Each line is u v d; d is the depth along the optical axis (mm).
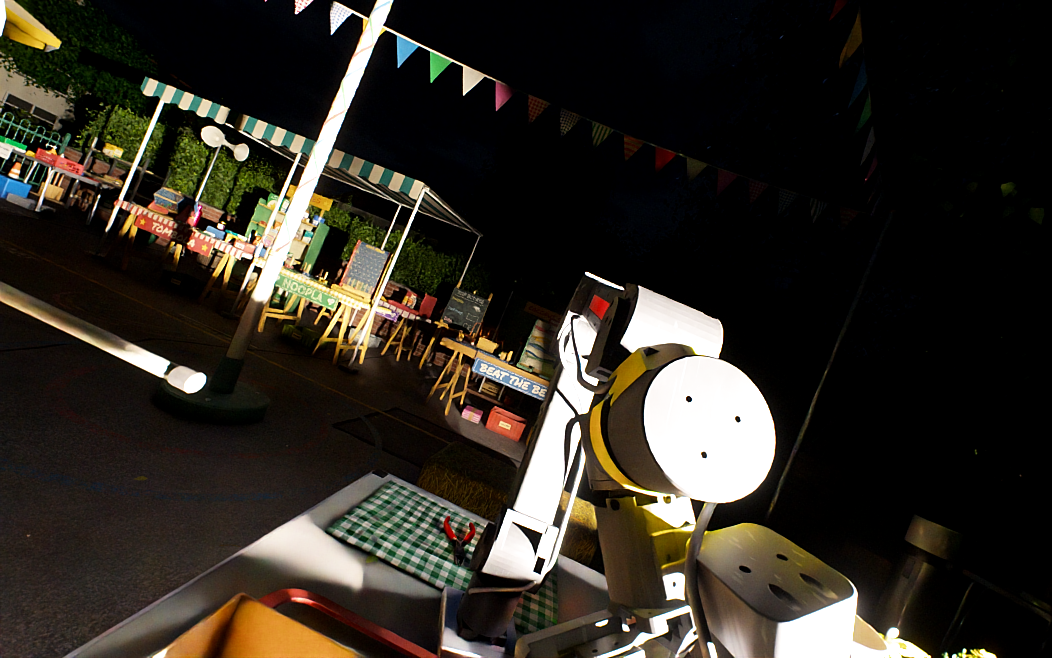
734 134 7647
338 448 2317
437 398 4513
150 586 1076
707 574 151
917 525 2572
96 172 7741
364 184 5853
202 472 1621
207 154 8062
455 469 1833
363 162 4027
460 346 3931
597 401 3807
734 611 139
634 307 241
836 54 5336
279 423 2323
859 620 582
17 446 1362
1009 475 3748
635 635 194
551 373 4167
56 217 5922
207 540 1300
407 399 3959
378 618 424
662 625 186
